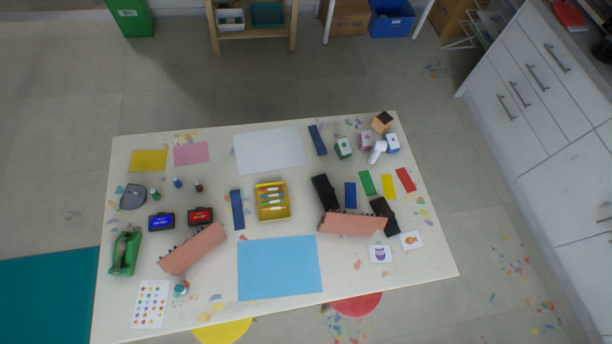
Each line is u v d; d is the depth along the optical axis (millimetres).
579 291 1657
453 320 1684
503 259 1874
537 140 1793
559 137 1664
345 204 1286
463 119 2361
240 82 2313
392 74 2509
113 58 2300
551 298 1793
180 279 1092
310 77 2406
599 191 1502
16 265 1595
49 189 1799
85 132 1993
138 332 1006
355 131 1466
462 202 2027
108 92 2154
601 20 1540
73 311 1525
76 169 1871
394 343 1604
